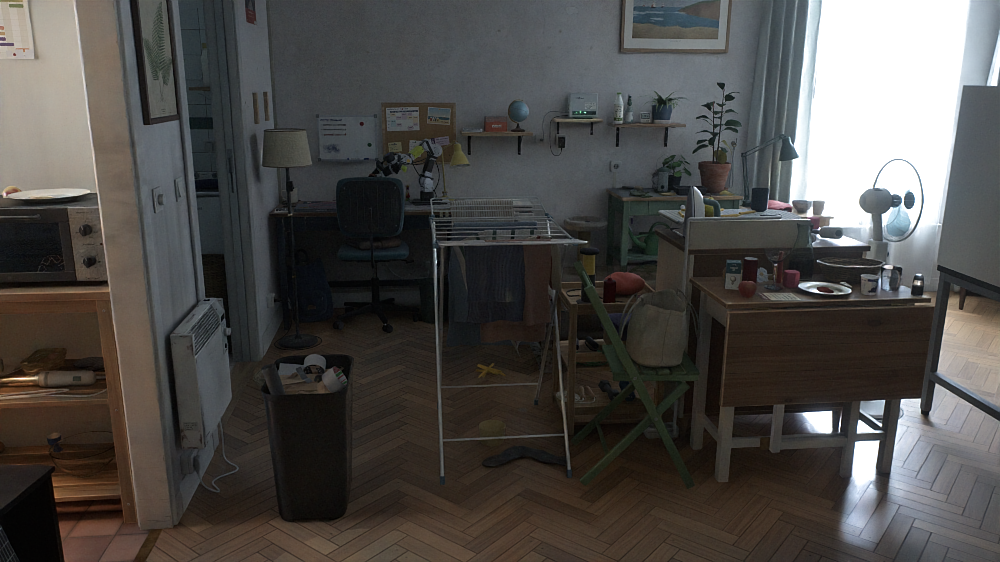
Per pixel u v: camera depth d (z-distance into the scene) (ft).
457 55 16.549
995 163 10.380
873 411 11.986
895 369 9.686
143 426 8.584
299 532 8.868
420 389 12.966
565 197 17.591
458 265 10.866
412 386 13.090
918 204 18.780
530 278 9.395
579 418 11.425
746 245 10.612
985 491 9.846
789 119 17.361
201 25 15.792
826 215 16.182
